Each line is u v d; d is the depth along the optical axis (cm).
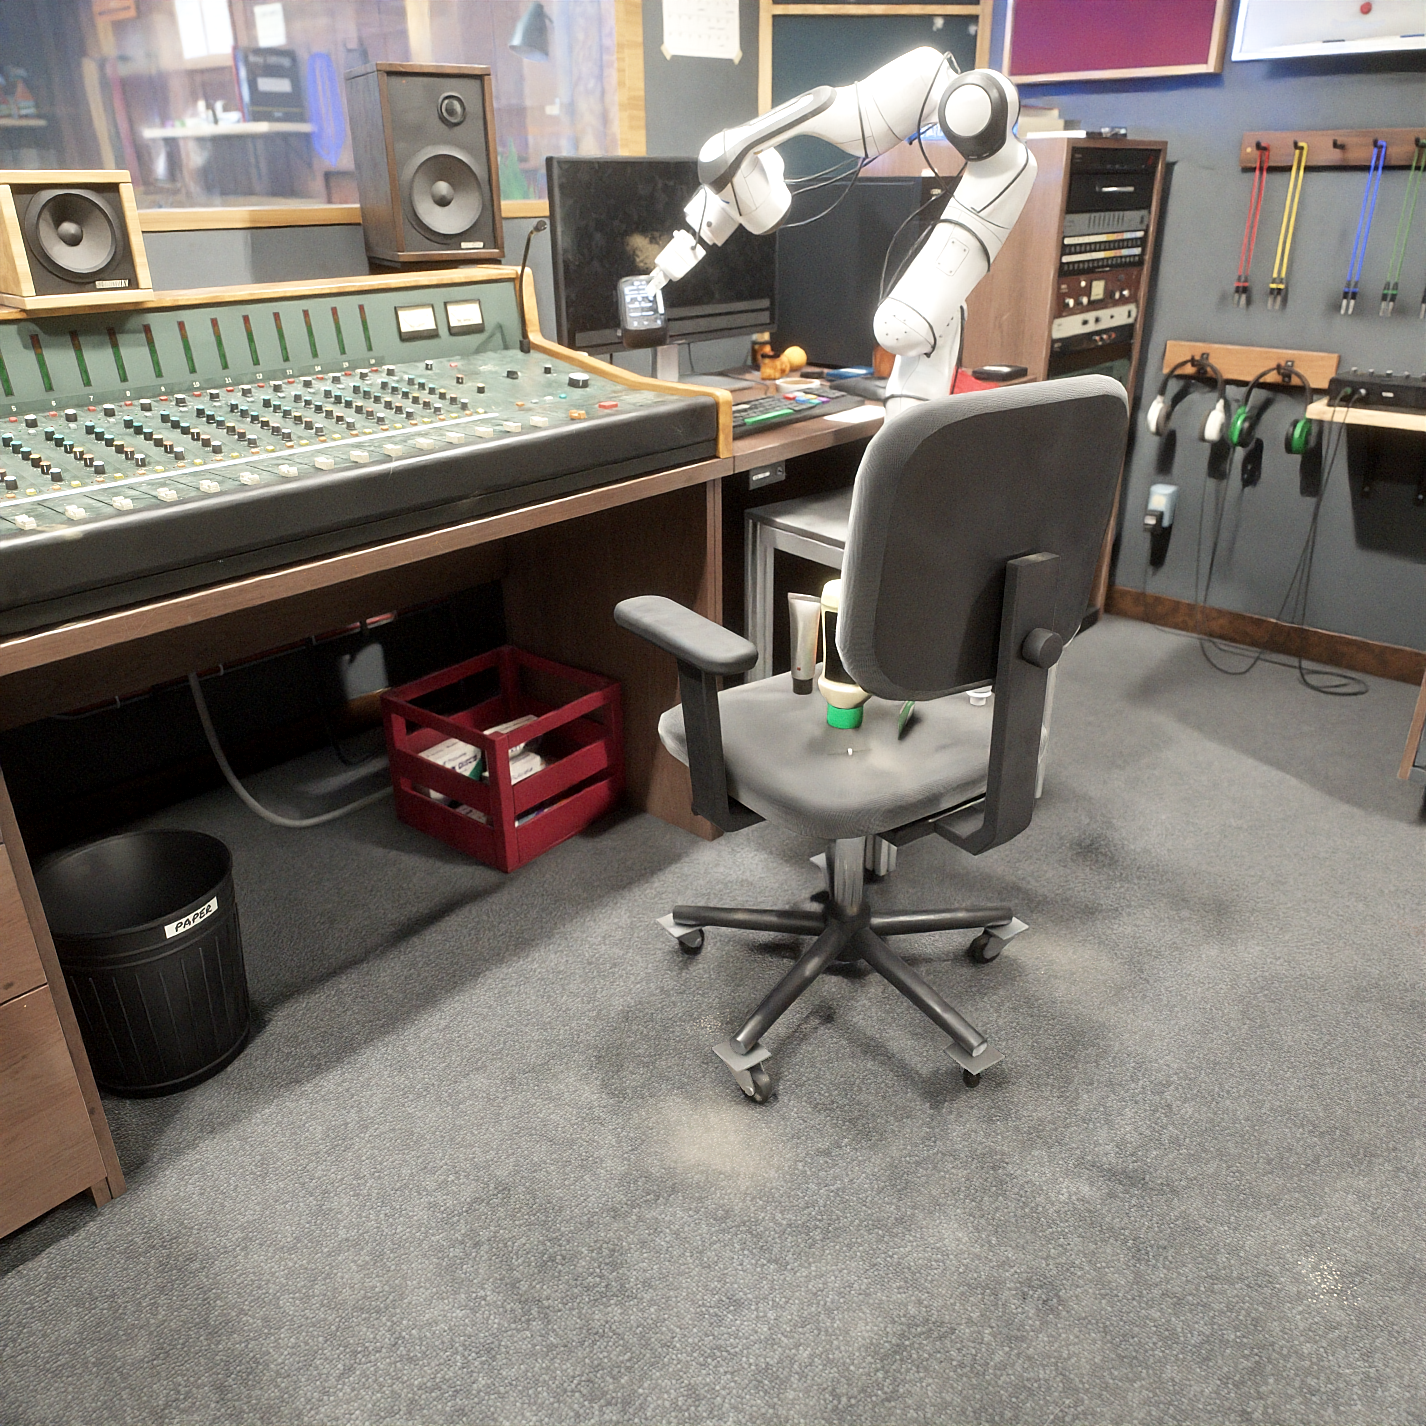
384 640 271.0
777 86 315.4
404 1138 157.7
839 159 324.0
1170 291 303.4
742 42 305.1
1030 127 267.9
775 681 179.1
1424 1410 122.3
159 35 579.2
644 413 176.2
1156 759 258.2
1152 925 201.3
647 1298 135.0
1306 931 199.5
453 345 202.7
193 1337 130.8
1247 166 280.9
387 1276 137.9
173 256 213.2
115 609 126.2
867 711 165.6
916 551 124.3
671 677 219.4
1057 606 141.1
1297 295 284.4
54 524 119.9
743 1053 160.9
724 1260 139.7
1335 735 268.7
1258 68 274.5
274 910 207.0
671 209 236.6
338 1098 164.6
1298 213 278.6
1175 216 296.8
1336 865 218.4
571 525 224.3
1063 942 197.0
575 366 207.0
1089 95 301.1
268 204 555.5
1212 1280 136.8
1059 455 129.0
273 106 510.7
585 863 220.5
